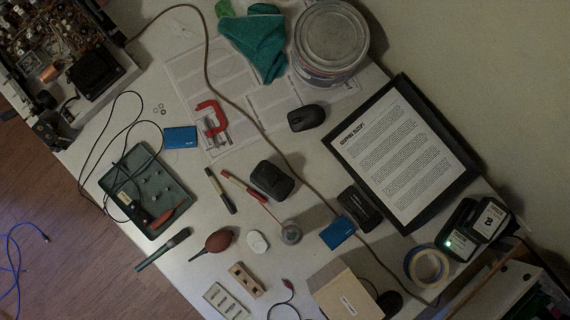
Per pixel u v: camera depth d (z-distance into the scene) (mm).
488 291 1286
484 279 1338
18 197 1984
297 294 1235
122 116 1252
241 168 1247
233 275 1223
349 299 1051
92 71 1147
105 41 1205
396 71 1248
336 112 1252
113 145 1250
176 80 1256
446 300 1669
